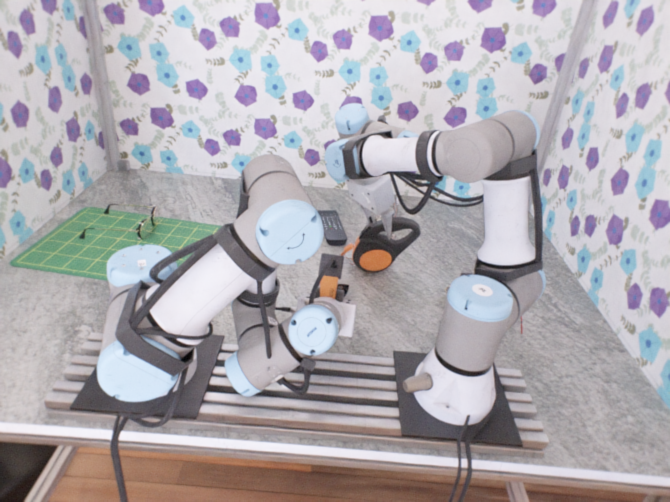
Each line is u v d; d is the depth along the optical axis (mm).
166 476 1576
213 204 1411
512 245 753
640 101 1060
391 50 1377
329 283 772
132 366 565
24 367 829
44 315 943
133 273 658
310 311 627
